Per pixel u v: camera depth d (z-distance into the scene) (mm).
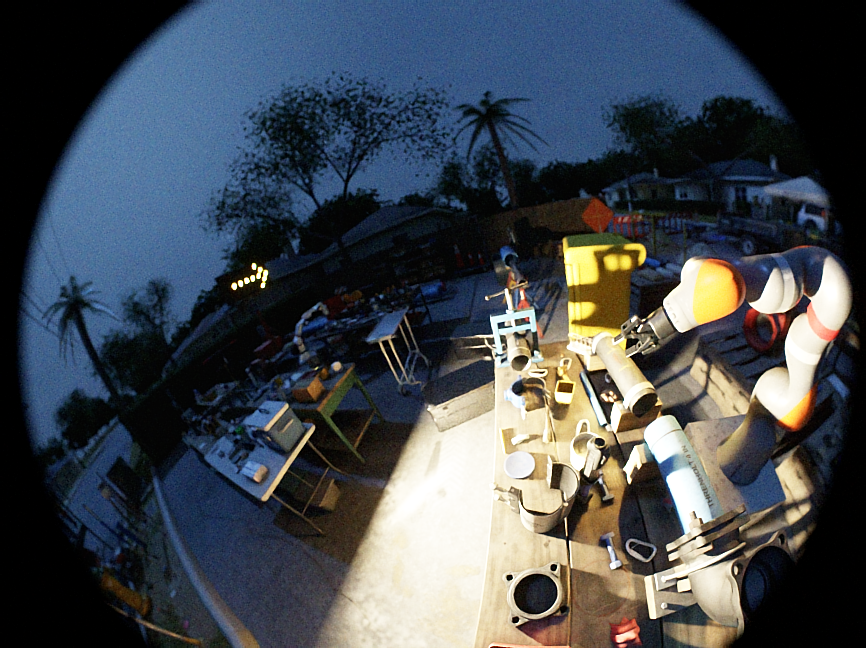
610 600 259
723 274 219
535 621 295
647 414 644
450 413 2020
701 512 213
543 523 479
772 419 197
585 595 307
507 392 1094
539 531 525
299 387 1669
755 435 254
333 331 3586
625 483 540
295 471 1786
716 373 1029
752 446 256
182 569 676
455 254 7480
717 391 1010
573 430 828
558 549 464
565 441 801
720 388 974
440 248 7311
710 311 265
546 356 1327
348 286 9498
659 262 2303
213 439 1964
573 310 1802
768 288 147
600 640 171
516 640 260
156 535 916
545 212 6469
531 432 907
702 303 275
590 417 844
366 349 3732
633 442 649
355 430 2106
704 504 219
